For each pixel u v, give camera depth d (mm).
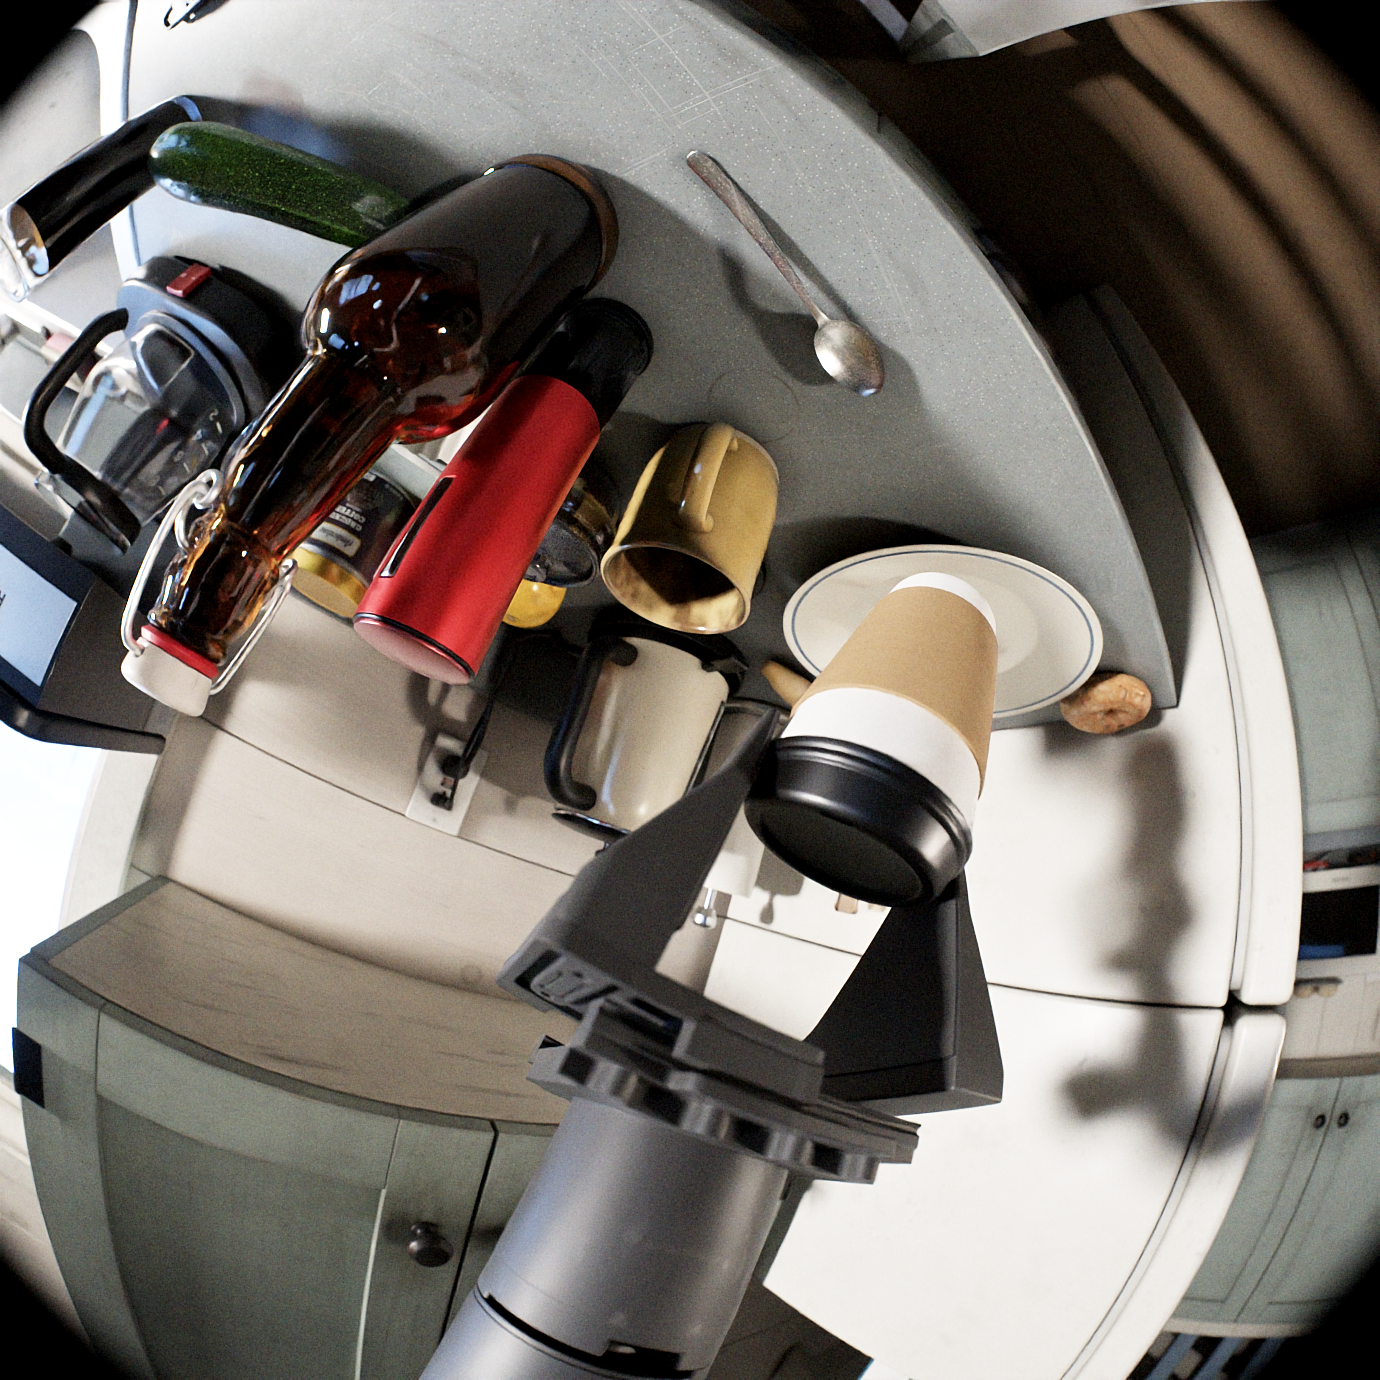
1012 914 428
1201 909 278
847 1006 135
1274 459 674
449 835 576
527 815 639
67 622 149
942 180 500
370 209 147
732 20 88
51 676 142
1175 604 399
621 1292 52
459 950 554
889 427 243
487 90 113
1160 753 368
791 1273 343
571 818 450
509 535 172
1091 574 276
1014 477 240
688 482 220
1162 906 310
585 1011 106
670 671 490
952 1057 91
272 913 433
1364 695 508
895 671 130
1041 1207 235
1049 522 256
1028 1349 126
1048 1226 217
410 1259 191
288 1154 178
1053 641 337
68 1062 101
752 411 263
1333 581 622
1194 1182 148
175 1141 135
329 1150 196
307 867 469
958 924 118
